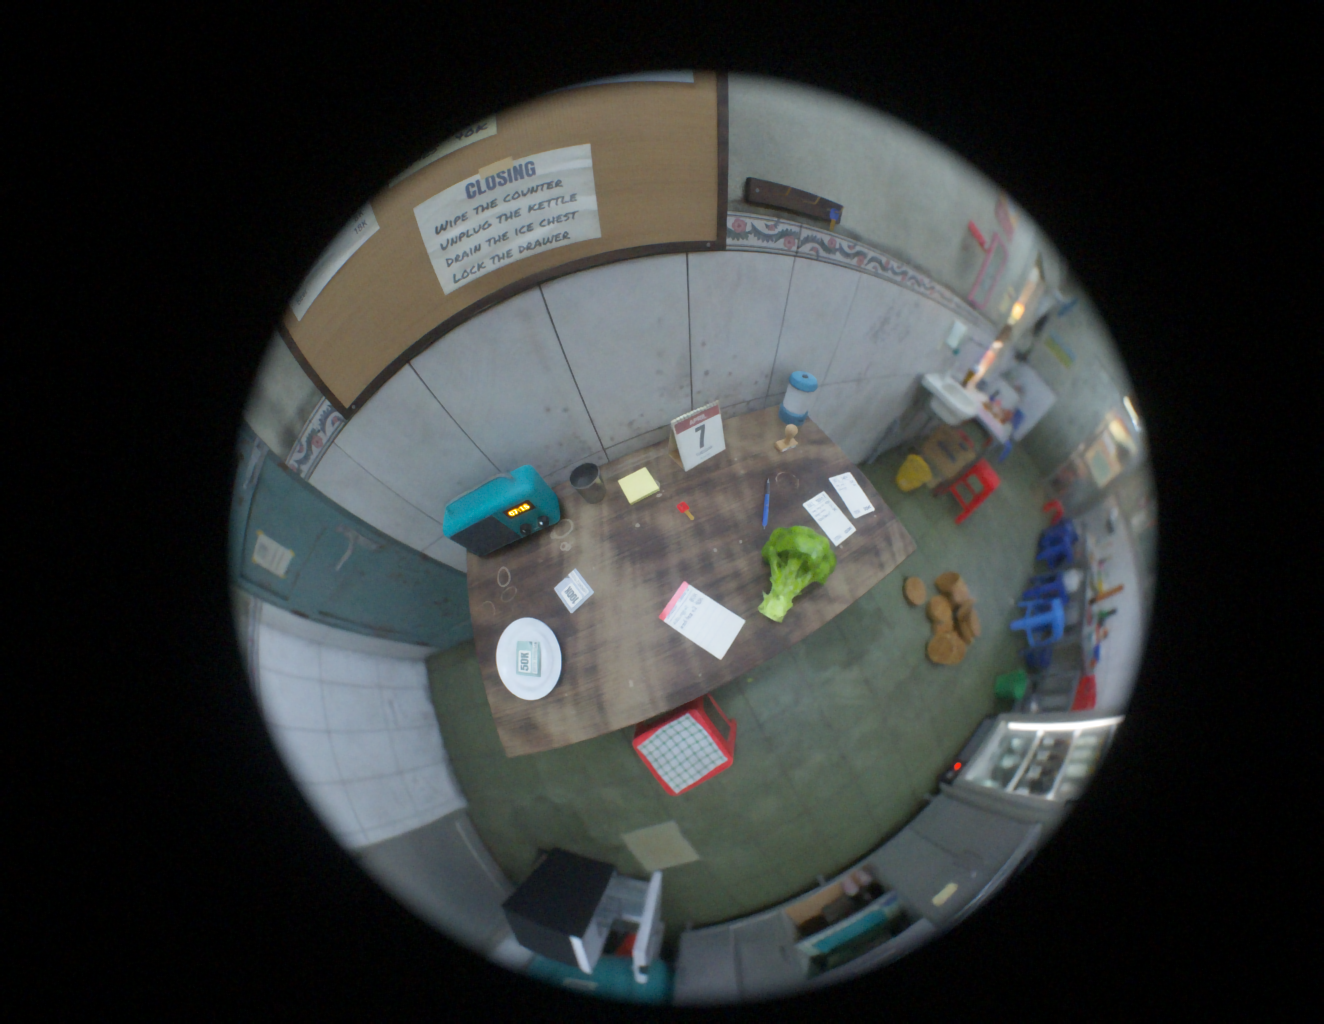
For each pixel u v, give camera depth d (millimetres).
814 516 540
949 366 750
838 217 200
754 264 307
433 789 519
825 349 563
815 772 833
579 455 562
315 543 195
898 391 912
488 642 433
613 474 603
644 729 651
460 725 888
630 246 219
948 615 1016
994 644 951
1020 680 666
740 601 470
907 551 498
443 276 120
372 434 210
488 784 751
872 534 519
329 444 139
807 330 488
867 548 505
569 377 388
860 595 462
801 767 854
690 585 485
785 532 405
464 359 249
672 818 764
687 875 587
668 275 292
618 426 547
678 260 272
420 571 536
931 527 1351
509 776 799
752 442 636
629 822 746
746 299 377
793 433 565
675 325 387
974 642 989
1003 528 1323
